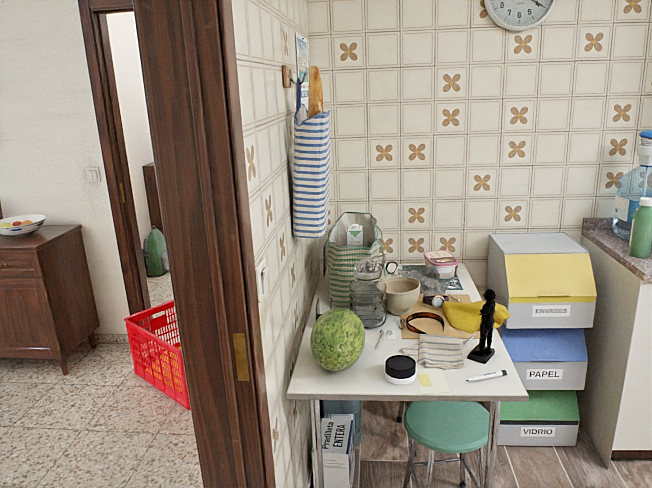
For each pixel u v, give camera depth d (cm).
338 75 225.0
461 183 234.5
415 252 246.9
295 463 171.2
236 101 99.8
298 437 178.5
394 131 230.2
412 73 221.8
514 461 216.8
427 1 212.2
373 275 175.5
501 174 231.5
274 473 130.3
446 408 183.0
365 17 216.5
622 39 209.2
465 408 182.4
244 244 105.6
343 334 148.6
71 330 301.1
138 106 456.3
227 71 95.1
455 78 220.7
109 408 267.3
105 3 270.5
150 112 97.6
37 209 313.5
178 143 99.0
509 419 220.7
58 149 300.1
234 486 124.3
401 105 226.4
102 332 336.7
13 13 277.7
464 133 227.5
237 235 103.8
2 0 276.0
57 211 312.6
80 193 307.4
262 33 129.7
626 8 205.4
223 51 94.0
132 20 444.3
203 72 94.3
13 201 313.4
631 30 207.8
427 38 216.7
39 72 286.8
